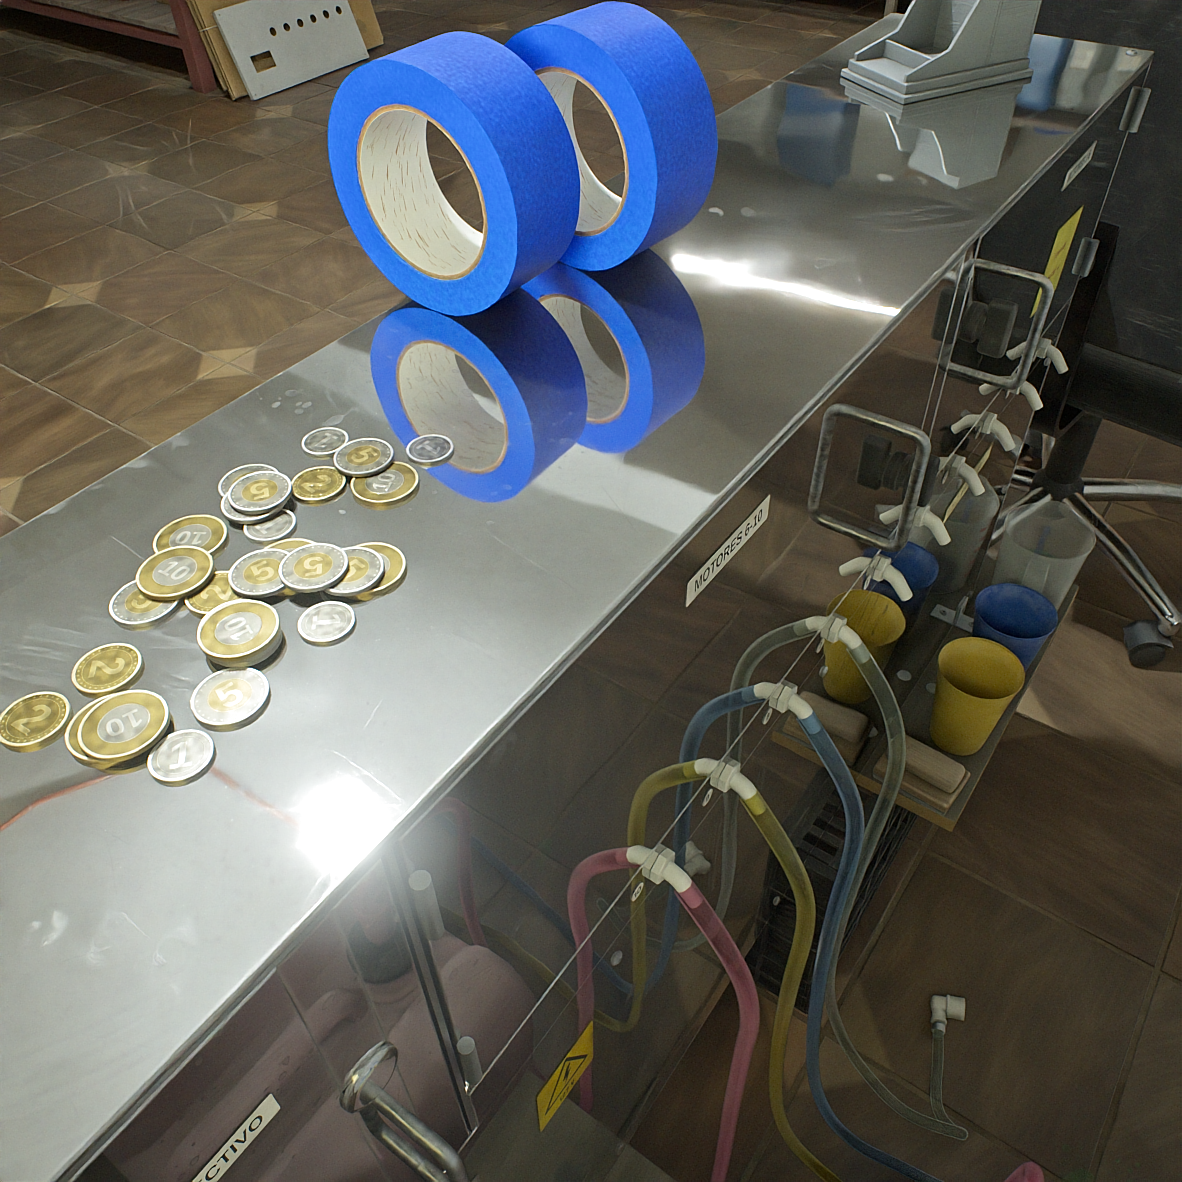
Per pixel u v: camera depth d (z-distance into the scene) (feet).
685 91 1.555
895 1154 3.425
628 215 1.630
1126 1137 3.448
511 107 1.431
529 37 1.566
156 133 10.691
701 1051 3.687
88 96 11.615
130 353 7.396
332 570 1.188
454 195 9.338
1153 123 3.301
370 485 1.327
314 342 7.452
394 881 0.997
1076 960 3.904
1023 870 4.189
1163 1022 3.726
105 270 8.385
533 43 1.568
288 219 9.036
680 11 13.630
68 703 1.067
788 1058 3.663
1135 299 3.695
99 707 1.051
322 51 11.893
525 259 1.525
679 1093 3.583
